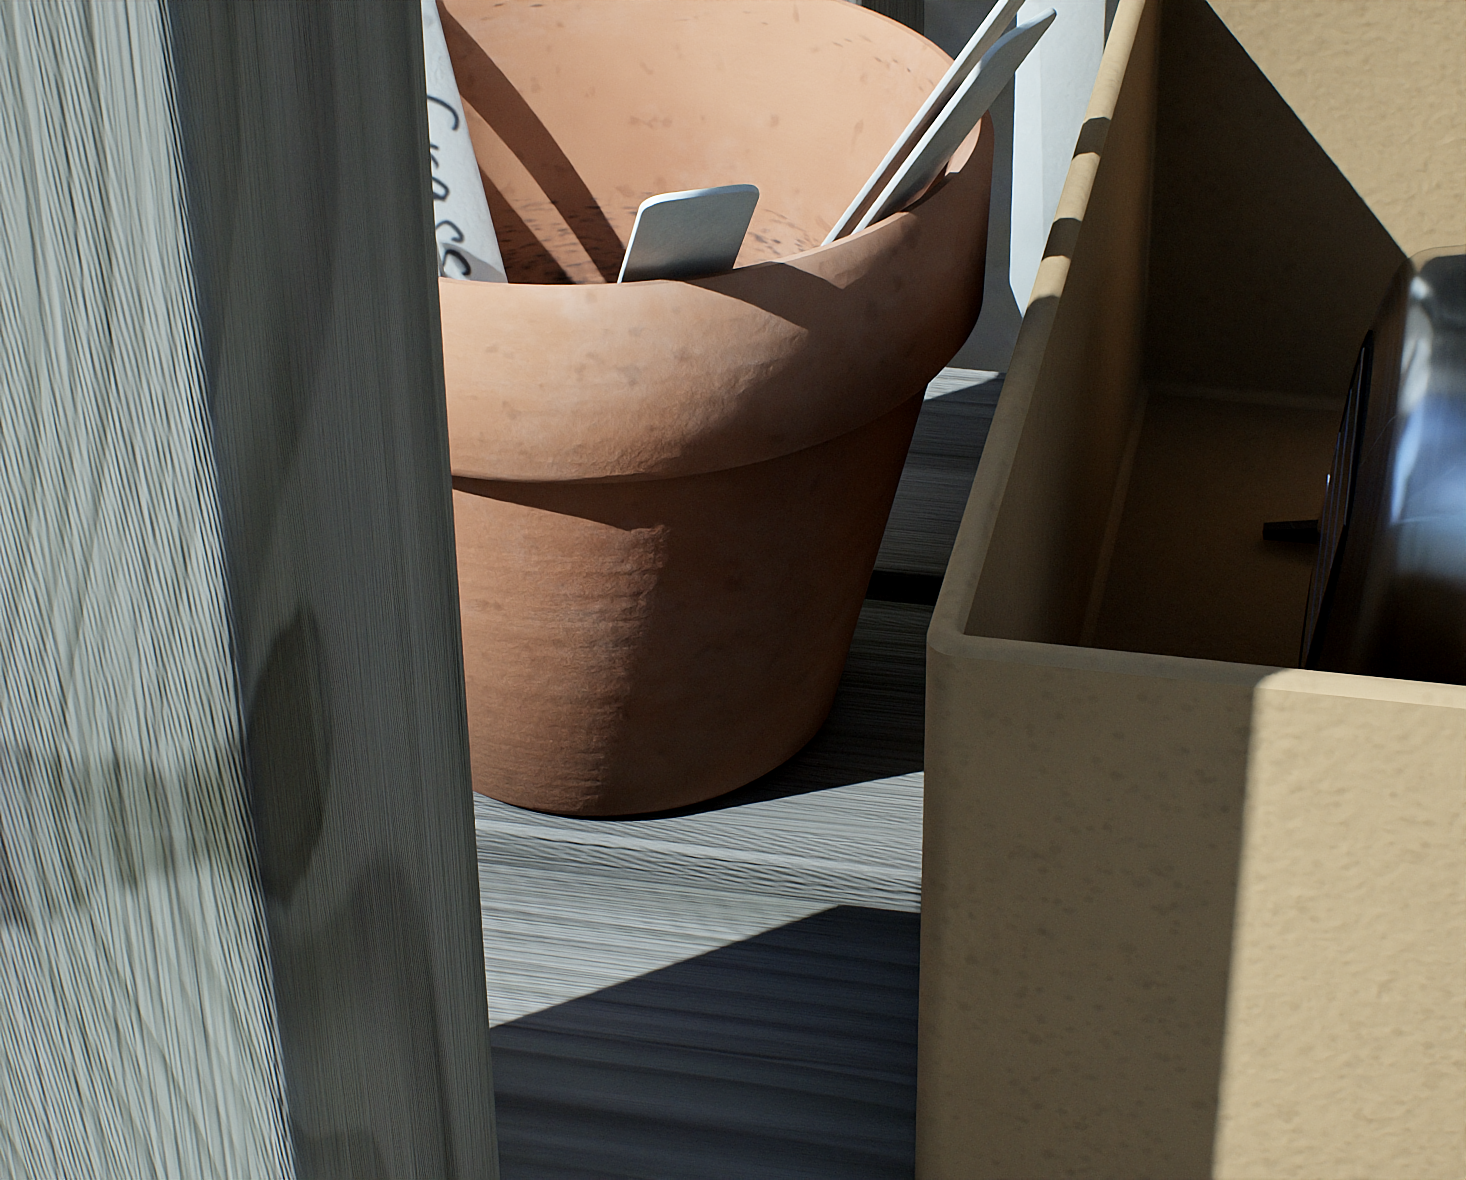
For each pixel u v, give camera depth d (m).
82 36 0.271
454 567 0.366
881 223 0.447
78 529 0.297
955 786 0.388
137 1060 0.330
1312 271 0.587
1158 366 0.603
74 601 0.302
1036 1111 0.411
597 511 0.456
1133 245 0.563
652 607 0.470
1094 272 0.498
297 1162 0.334
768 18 0.519
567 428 0.441
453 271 0.508
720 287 0.435
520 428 0.442
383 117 0.324
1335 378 0.597
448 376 0.440
